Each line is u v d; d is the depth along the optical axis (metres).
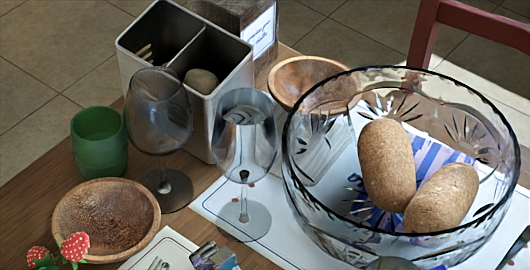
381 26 2.680
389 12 2.722
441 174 1.203
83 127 1.289
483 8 2.739
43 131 2.385
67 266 1.198
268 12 1.385
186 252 1.214
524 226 1.253
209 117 1.249
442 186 1.178
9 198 1.270
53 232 1.179
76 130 1.278
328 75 1.401
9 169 2.299
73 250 1.124
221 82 1.353
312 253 1.217
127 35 1.317
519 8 2.741
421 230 1.156
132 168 1.309
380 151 1.234
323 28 2.671
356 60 2.583
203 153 1.303
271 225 1.246
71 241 1.124
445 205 1.158
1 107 2.439
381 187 1.209
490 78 2.543
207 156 1.301
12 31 2.638
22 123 2.402
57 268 1.186
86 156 1.245
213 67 1.346
